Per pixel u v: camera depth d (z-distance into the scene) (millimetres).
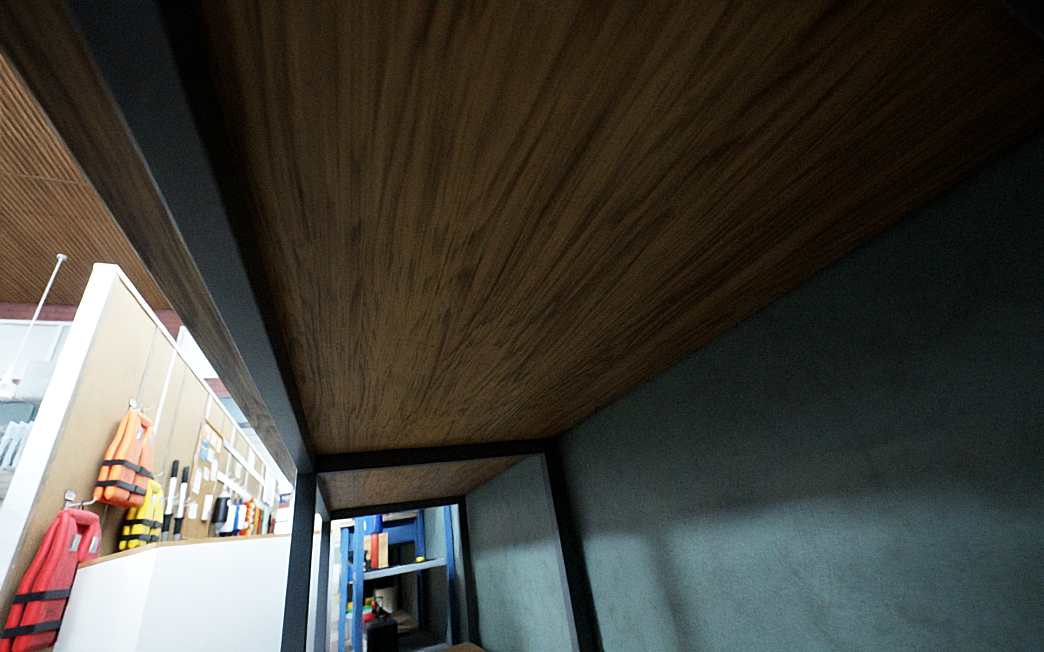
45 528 1734
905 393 424
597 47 225
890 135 320
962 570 381
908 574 417
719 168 322
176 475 2908
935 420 402
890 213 416
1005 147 354
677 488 715
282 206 287
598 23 215
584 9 208
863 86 275
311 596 1875
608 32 219
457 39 211
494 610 1572
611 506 893
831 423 489
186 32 175
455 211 318
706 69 247
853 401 468
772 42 239
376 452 945
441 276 389
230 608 1588
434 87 231
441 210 314
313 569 1925
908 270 425
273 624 1701
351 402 646
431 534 2805
